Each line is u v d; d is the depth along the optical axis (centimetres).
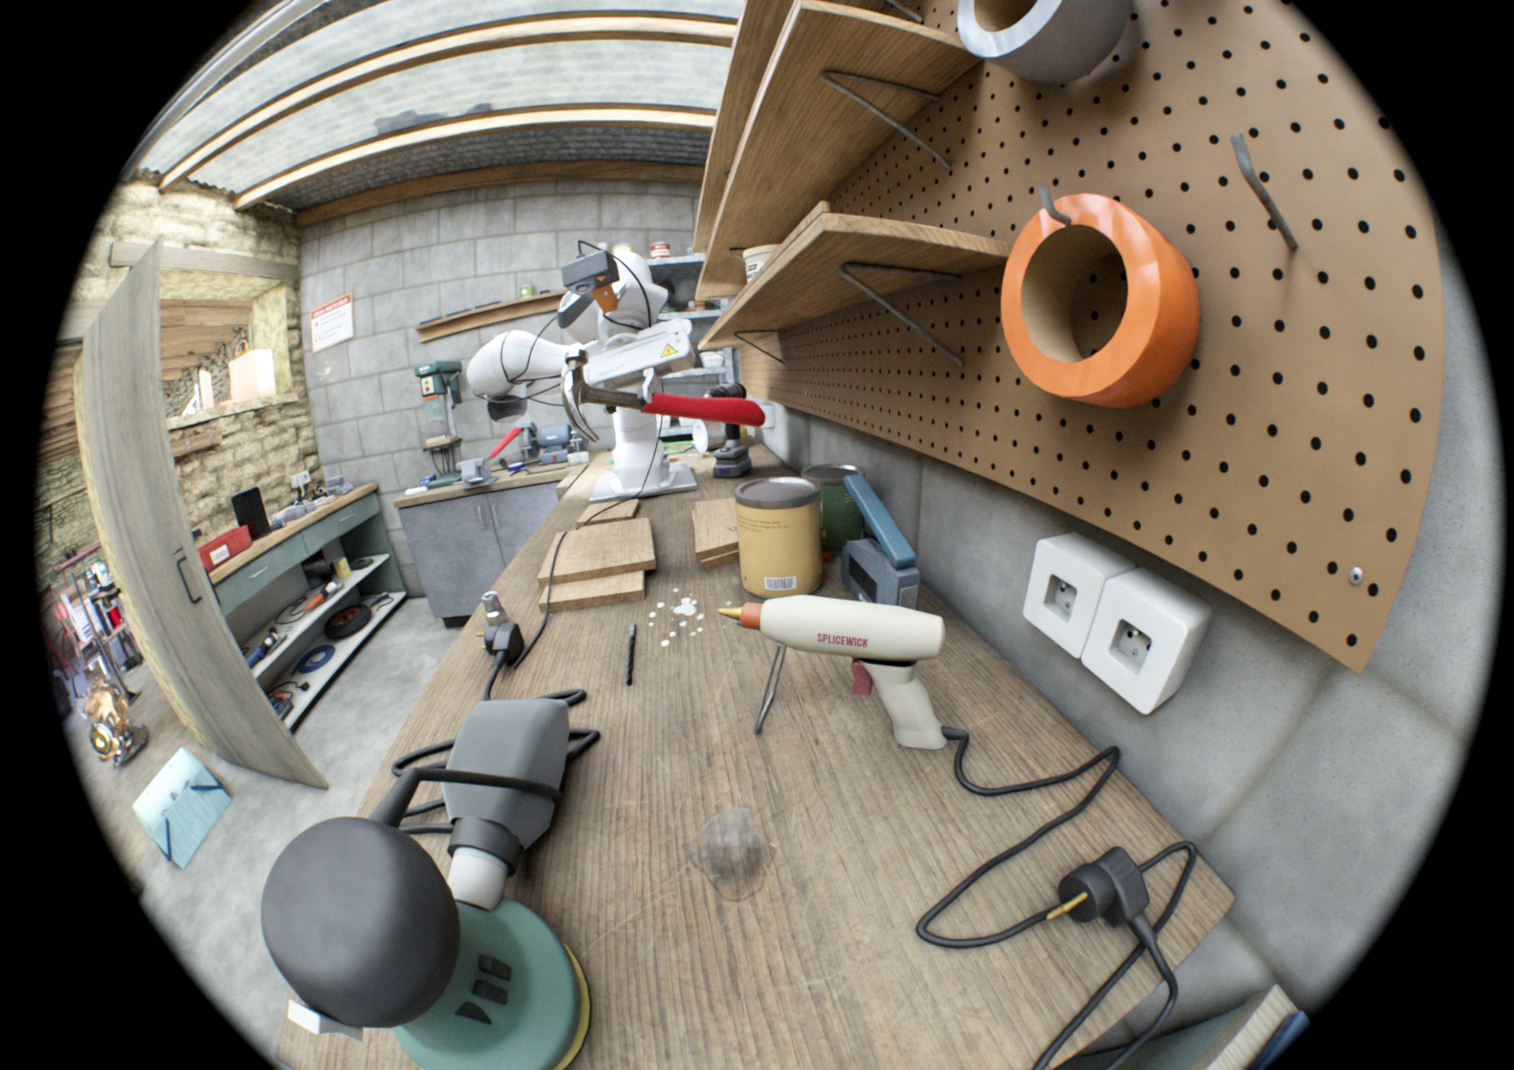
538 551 73.0
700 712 36.1
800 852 22.8
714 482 110.0
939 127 27.8
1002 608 40.8
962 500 46.4
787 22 18.2
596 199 180.1
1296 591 9.7
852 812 25.5
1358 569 6.2
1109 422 21.4
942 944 15.0
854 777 28.4
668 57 90.0
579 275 45.4
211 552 72.8
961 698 34.8
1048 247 17.9
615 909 18.3
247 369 114.0
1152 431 18.2
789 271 33.9
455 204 158.4
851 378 62.0
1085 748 26.2
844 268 30.7
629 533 70.9
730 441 115.7
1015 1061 7.1
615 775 29.0
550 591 54.1
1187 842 14.6
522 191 167.2
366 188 128.0
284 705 101.2
